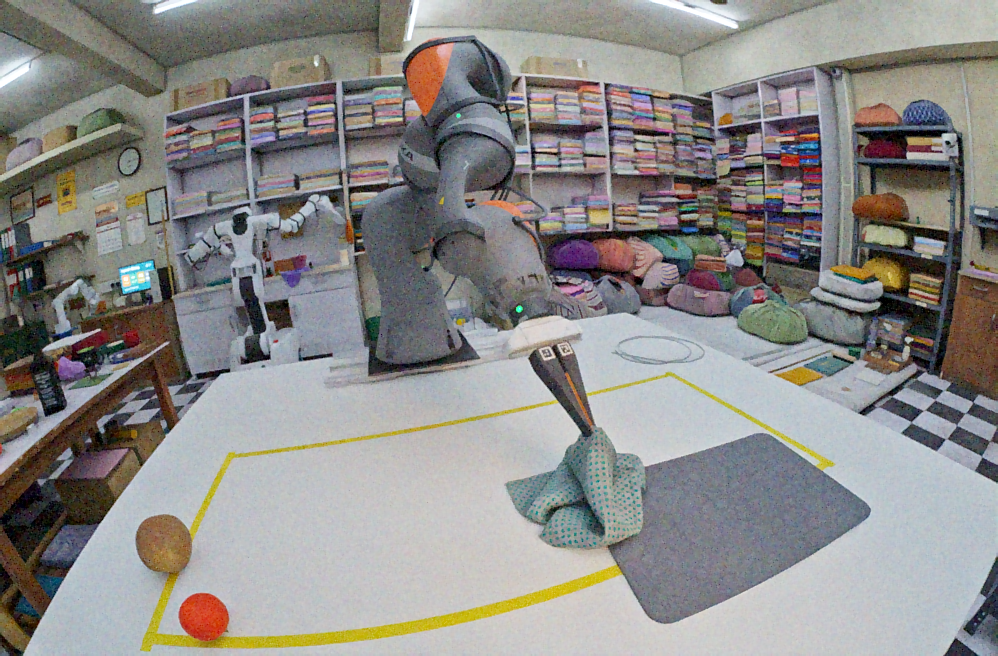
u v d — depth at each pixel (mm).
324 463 644
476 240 579
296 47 2895
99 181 2559
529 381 937
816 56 2374
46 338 2614
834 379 2015
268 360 2471
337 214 3116
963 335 1661
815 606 287
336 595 378
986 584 543
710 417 702
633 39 3622
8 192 2076
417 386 949
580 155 3611
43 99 1799
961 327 1674
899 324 2229
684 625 315
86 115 2108
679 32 3314
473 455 660
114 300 2902
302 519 503
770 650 259
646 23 3187
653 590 363
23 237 2215
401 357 1019
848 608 268
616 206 3819
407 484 589
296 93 2929
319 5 2403
